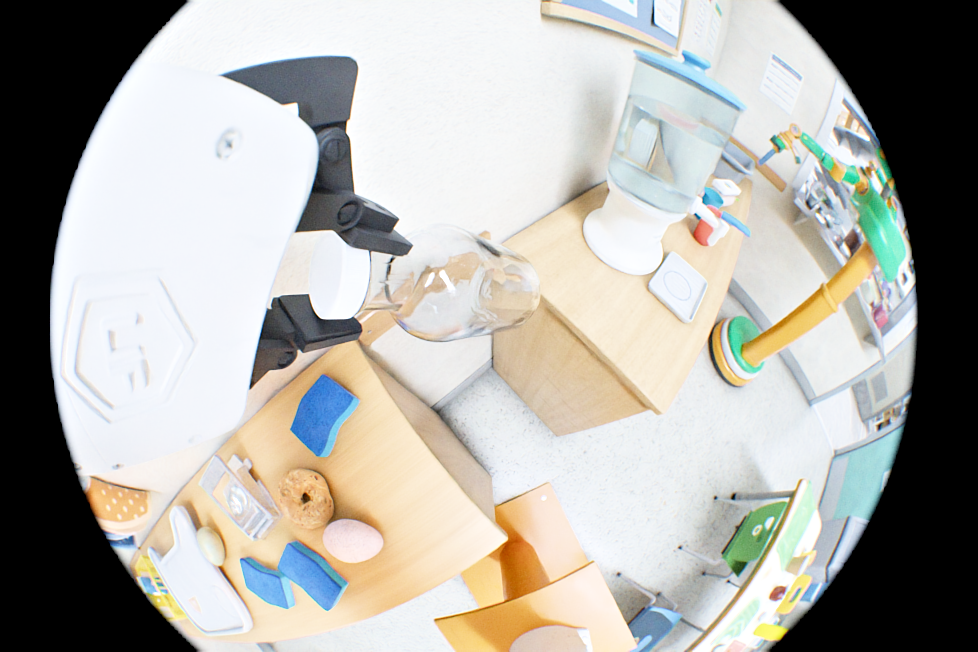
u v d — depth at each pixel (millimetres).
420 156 274
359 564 232
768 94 388
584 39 237
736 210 624
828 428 726
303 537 240
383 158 244
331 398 315
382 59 154
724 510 754
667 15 202
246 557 191
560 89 309
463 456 686
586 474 955
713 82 145
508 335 753
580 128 414
